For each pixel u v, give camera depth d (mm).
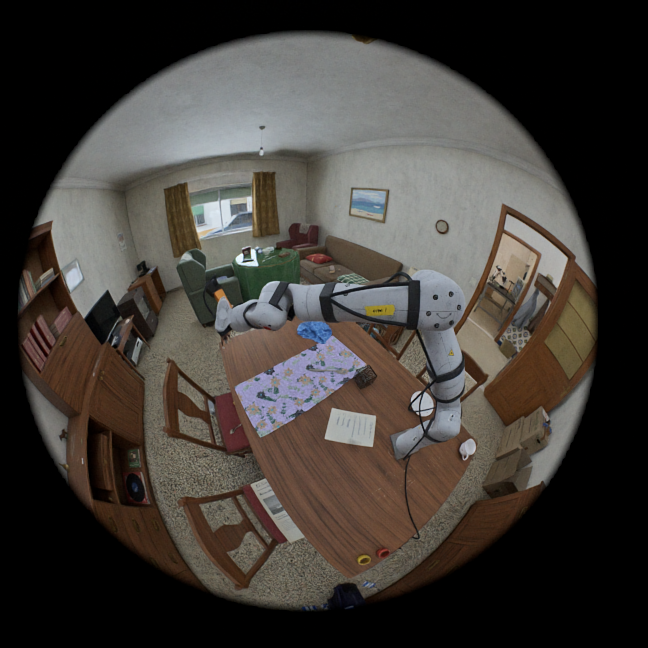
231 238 3171
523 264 1929
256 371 814
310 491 389
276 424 604
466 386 1376
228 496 392
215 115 568
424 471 385
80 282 551
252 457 985
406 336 2110
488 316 2653
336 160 2153
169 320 2244
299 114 846
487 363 1585
